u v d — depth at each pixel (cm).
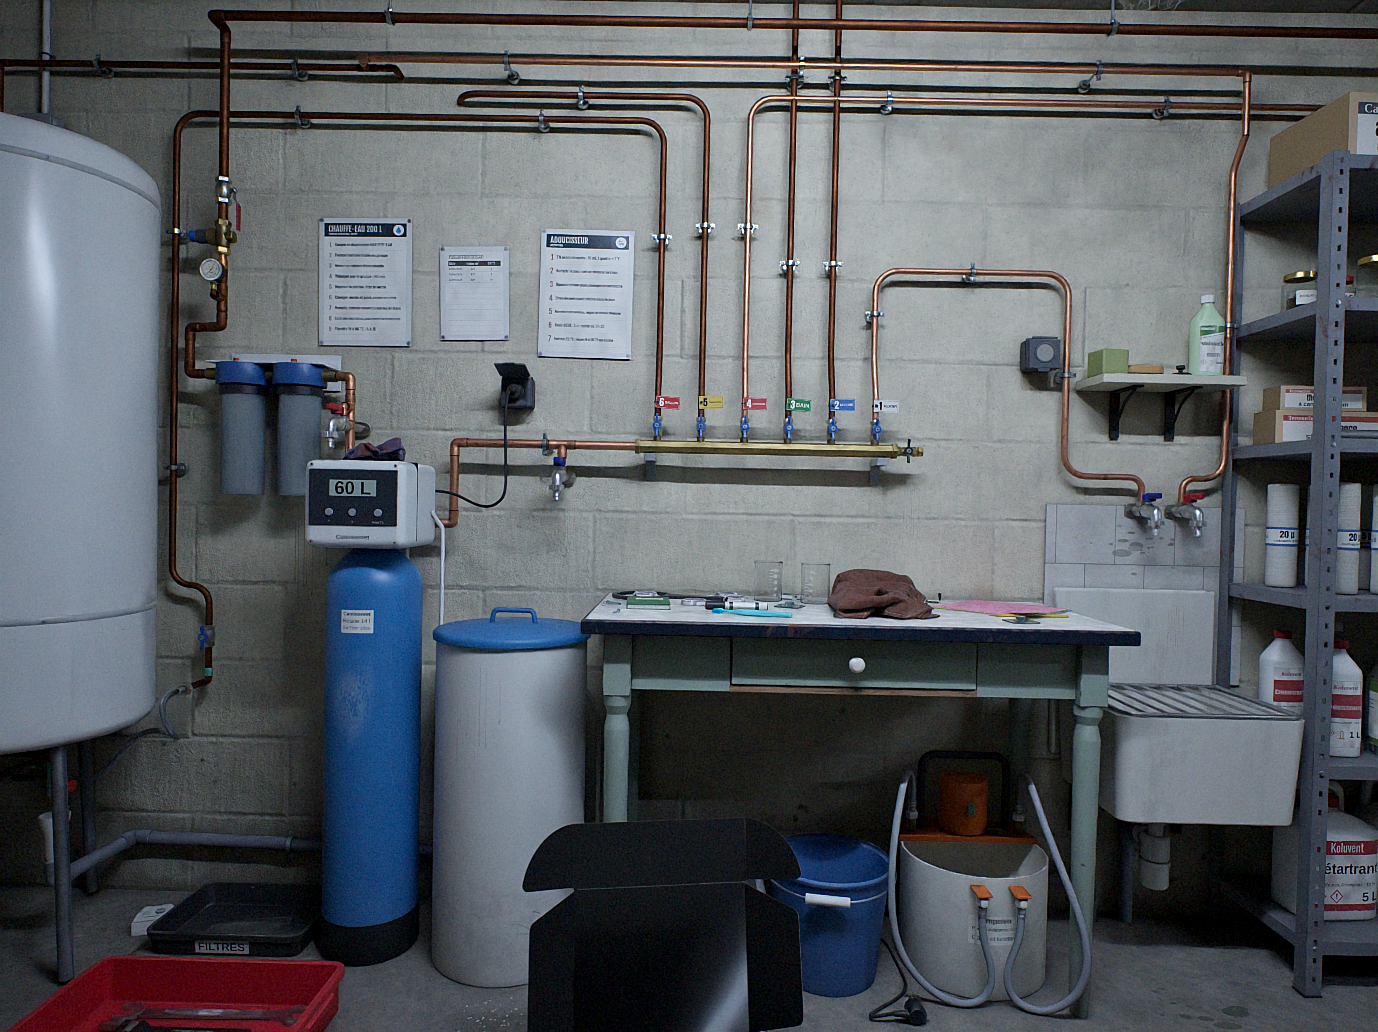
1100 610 212.0
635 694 207.1
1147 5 210.7
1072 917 172.7
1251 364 213.8
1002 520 215.3
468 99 214.9
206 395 216.7
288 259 216.0
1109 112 213.3
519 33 214.4
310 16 198.1
